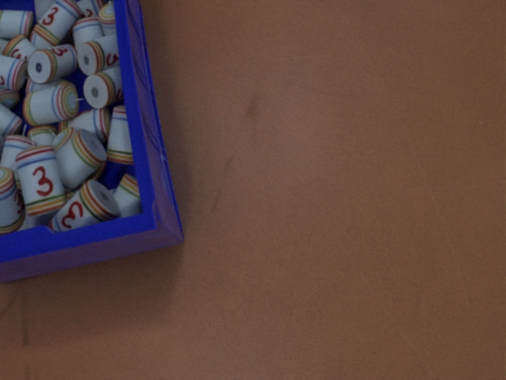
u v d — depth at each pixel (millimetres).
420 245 534
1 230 422
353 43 616
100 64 506
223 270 520
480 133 583
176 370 484
